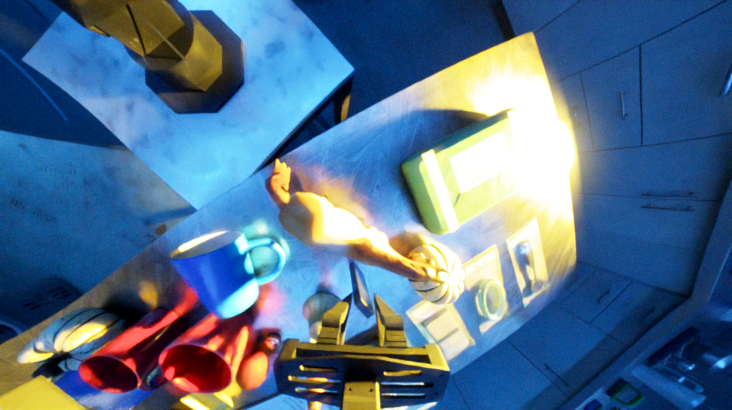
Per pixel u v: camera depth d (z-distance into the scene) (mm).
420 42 1031
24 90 553
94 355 166
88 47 242
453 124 279
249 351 306
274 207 261
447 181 250
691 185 664
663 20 554
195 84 264
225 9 270
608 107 799
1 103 503
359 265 305
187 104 289
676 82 586
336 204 276
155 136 296
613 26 641
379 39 992
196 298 269
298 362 122
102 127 755
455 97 270
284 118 332
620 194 931
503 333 420
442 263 253
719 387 811
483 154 249
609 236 1095
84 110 693
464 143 242
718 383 819
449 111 273
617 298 1018
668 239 800
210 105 297
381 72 1036
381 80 1047
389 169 278
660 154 702
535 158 321
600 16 656
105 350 173
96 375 180
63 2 130
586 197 1142
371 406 102
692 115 592
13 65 559
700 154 615
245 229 260
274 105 324
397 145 272
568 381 853
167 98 280
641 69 636
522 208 341
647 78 634
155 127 293
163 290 257
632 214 911
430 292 248
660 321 791
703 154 610
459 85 266
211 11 260
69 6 131
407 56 1039
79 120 662
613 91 748
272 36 296
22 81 559
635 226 919
